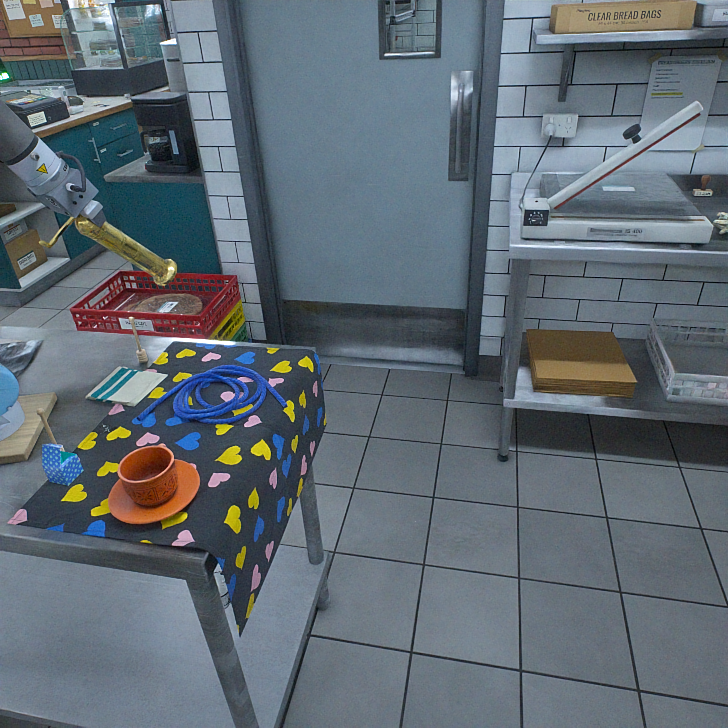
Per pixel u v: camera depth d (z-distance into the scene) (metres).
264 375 1.221
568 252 1.737
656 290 2.355
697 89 1.946
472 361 2.705
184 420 1.105
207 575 0.843
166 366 1.269
